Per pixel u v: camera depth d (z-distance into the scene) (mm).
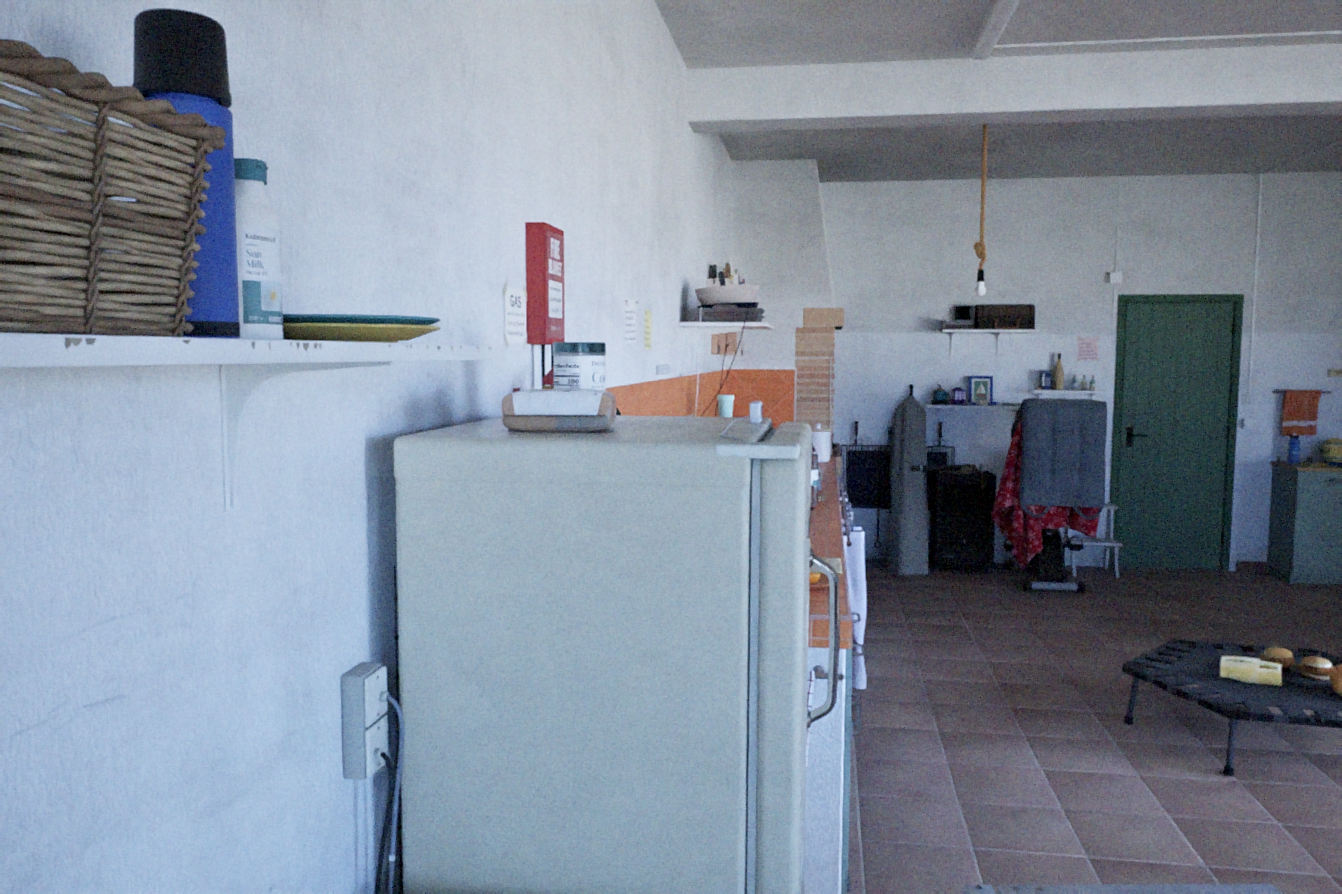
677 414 4617
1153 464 7771
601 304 3059
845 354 8059
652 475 1415
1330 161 7017
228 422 1148
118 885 986
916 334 7960
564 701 1464
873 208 7929
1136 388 7743
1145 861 3296
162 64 816
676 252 4563
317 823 1376
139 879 1016
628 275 3467
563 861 1486
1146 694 4917
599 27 2966
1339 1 3852
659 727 1445
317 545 1362
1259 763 4090
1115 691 4959
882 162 7121
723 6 3936
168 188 693
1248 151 6685
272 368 1134
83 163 607
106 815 967
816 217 6979
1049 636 5923
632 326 3549
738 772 1433
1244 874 3214
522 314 2256
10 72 541
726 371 6843
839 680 2726
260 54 1205
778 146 6587
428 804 1512
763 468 1399
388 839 1606
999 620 6276
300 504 1316
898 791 3814
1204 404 7677
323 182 1361
